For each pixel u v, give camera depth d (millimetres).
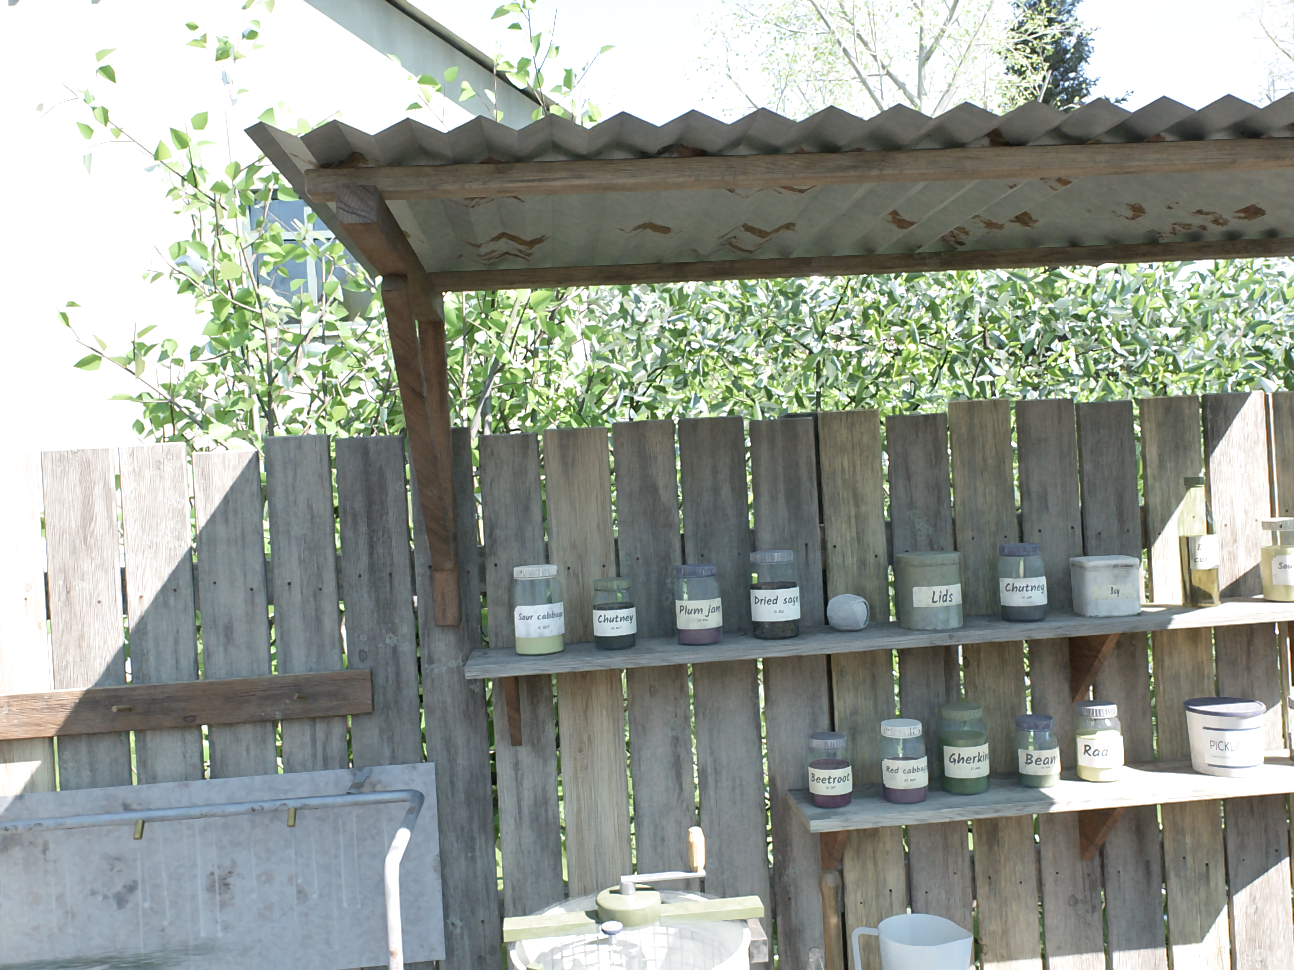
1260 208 1846
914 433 2122
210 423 3528
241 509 2016
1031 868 2139
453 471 2030
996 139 1377
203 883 2000
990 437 2133
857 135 1302
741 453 2094
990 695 2132
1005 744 2135
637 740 2076
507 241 1808
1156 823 2161
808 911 2103
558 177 1301
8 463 1983
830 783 1944
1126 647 2157
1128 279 2972
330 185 1279
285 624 2022
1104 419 2154
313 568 2027
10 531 1983
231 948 2004
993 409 2134
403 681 2041
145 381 3486
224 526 2013
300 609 2025
